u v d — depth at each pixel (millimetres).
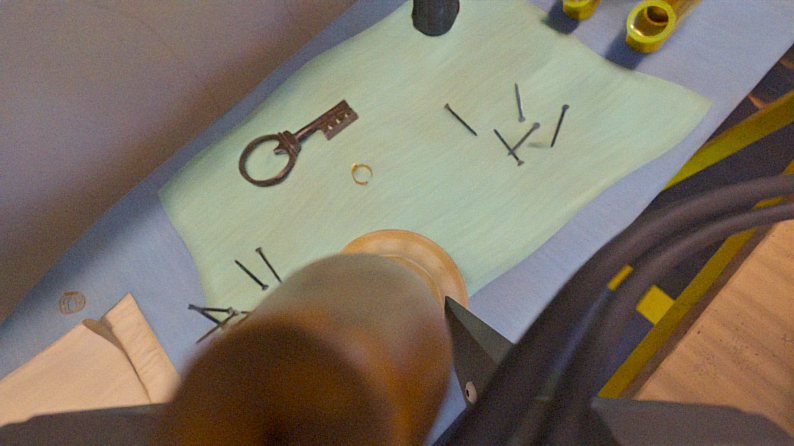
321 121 311
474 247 264
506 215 268
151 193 323
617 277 909
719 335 207
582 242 254
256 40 382
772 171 1083
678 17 236
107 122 330
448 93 313
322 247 281
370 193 291
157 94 345
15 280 374
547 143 283
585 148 277
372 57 339
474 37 329
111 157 356
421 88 319
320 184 301
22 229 342
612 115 283
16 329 296
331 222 287
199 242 299
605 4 321
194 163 327
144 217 316
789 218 59
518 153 284
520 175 278
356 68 337
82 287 301
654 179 262
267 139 314
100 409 51
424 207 280
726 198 58
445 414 231
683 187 1105
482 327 96
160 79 337
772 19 292
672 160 265
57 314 296
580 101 292
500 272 255
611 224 256
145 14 292
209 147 331
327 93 332
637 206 259
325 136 311
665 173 263
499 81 309
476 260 260
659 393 202
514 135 290
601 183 266
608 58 302
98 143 337
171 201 317
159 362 268
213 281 285
